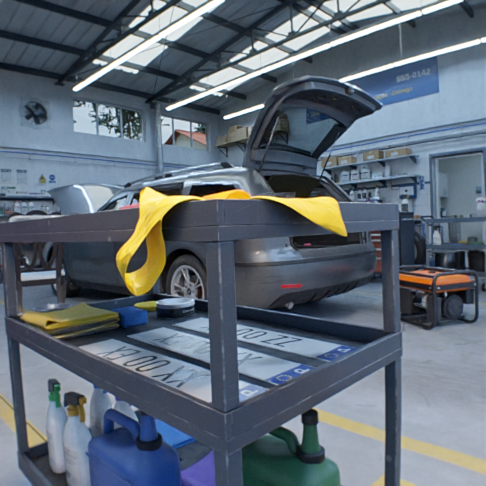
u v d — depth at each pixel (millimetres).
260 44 8696
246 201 553
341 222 625
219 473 537
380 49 8312
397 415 874
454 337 2954
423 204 7852
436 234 5133
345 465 1434
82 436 1055
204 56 8602
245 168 3411
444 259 4592
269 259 2984
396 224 872
